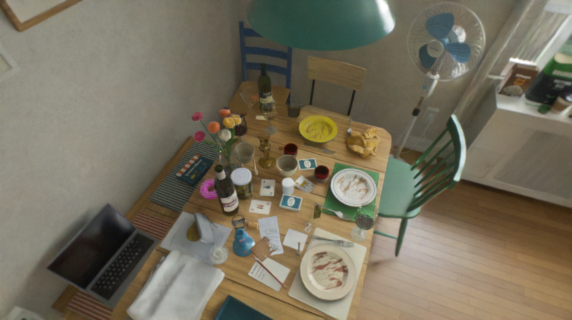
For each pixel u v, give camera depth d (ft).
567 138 5.664
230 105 7.103
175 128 5.975
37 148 3.521
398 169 5.875
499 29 5.415
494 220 6.811
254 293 3.471
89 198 4.435
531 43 6.012
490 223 6.762
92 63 3.890
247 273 3.618
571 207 6.754
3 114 3.099
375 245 6.416
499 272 6.054
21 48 3.091
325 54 7.032
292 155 4.639
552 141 5.807
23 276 3.789
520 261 6.201
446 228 6.679
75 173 4.096
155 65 4.975
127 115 4.694
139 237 4.777
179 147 6.289
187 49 5.655
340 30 1.637
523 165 6.437
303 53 7.222
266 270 3.611
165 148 5.844
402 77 6.768
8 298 3.683
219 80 7.106
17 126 3.254
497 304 5.666
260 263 3.657
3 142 3.169
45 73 3.378
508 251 6.339
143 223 4.994
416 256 6.263
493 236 6.559
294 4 1.647
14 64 3.012
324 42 1.650
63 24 3.418
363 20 1.661
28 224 3.667
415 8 5.648
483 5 5.236
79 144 4.032
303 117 5.426
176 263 3.634
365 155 4.787
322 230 3.965
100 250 4.363
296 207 4.163
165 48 5.089
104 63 4.057
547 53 5.884
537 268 6.109
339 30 1.636
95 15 3.750
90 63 3.863
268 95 5.155
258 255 3.723
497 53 5.422
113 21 4.012
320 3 1.618
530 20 5.127
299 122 5.340
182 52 5.541
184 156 5.944
